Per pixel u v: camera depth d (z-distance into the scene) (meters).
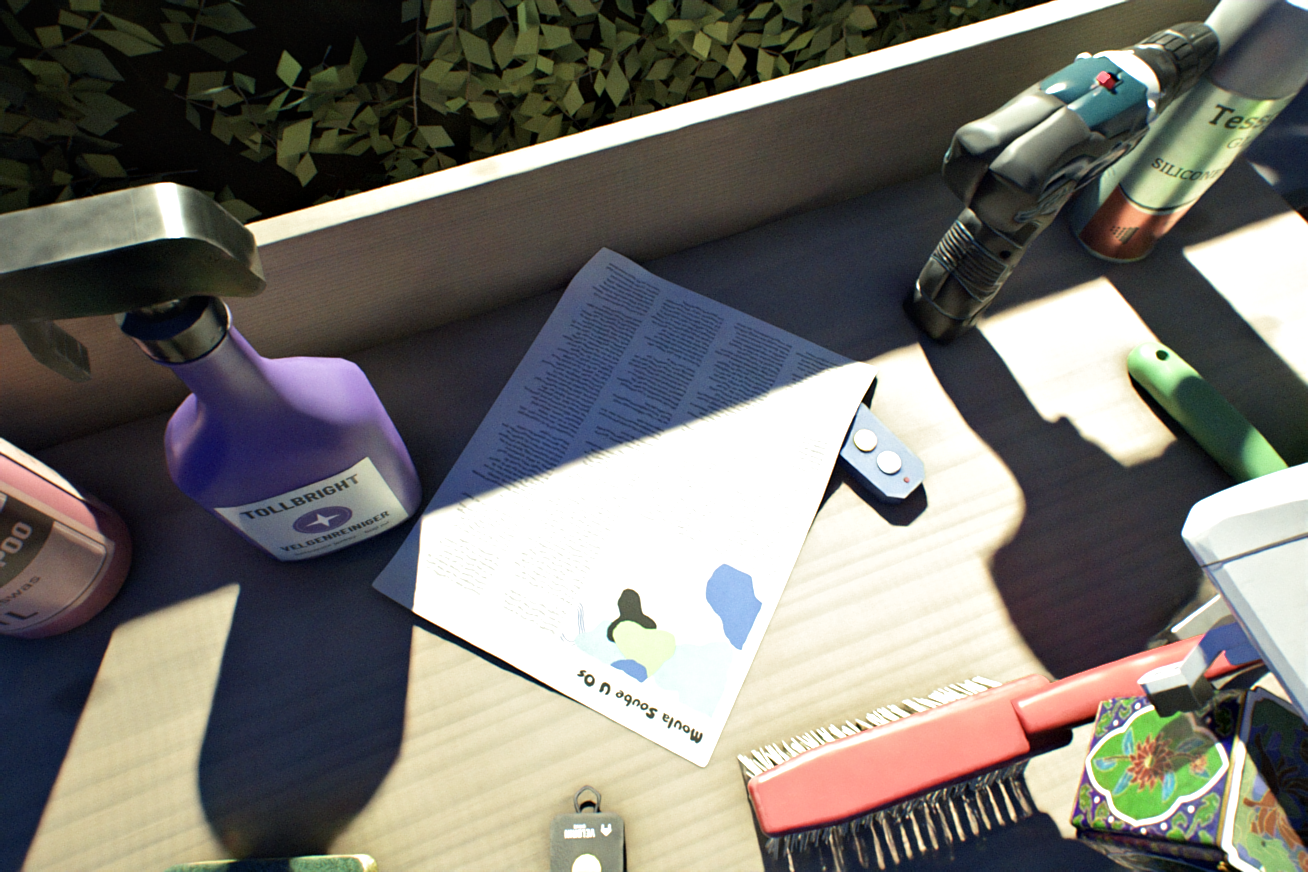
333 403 0.393
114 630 0.471
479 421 0.534
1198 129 0.498
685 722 0.459
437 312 0.548
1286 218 0.626
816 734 0.458
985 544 0.509
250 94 0.808
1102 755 0.363
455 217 0.479
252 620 0.476
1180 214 0.562
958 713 0.407
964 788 0.449
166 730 0.449
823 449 0.520
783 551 0.502
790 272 0.592
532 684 0.465
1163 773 0.327
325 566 0.491
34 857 0.423
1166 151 0.520
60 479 0.438
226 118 0.758
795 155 0.550
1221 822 0.292
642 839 0.434
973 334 0.574
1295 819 0.296
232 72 0.782
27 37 0.652
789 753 0.454
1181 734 0.328
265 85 0.806
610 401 0.543
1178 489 0.528
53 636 0.469
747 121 0.504
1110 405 0.553
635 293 0.579
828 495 0.520
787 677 0.471
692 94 0.996
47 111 0.693
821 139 0.546
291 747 0.447
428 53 0.770
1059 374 0.562
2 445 0.398
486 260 0.522
